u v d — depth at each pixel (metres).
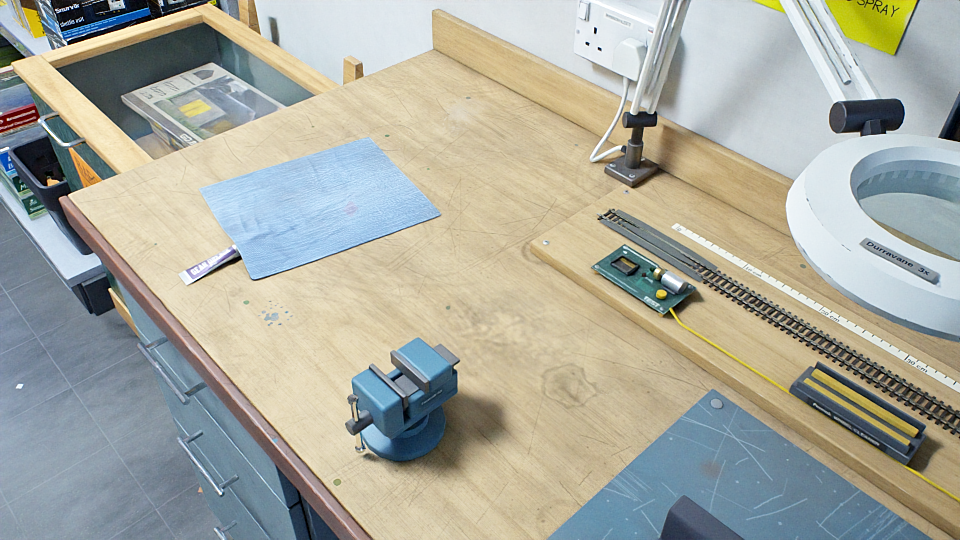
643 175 1.076
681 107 1.050
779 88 0.930
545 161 1.116
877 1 0.801
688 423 0.773
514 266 0.948
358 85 1.273
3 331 2.029
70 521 1.630
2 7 2.042
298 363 0.829
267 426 0.767
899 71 0.818
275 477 0.933
